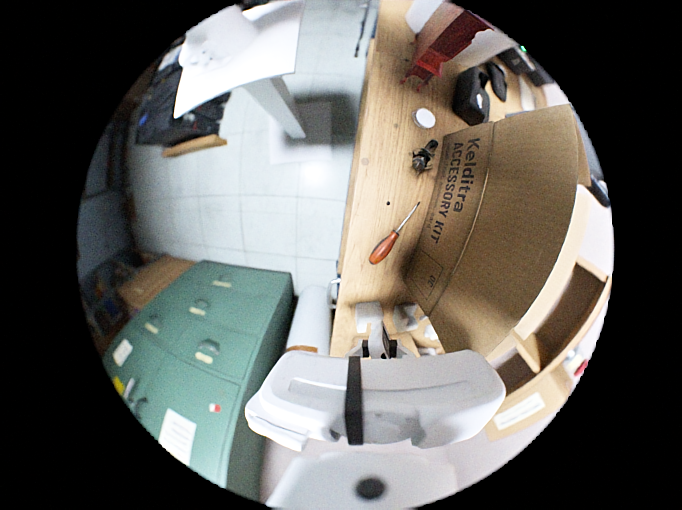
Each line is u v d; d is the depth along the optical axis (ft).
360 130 2.258
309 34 1.364
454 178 0.587
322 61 1.890
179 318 1.750
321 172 3.158
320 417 0.193
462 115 0.529
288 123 1.942
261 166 2.963
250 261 3.984
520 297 0.236
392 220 0.844
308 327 2.942
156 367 0.746
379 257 0.845
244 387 1.261
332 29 1.311
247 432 0.877
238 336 1.975
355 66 2.000
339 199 3.449
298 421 0.188
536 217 0.206
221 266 3.679
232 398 1.053
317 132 2.725
